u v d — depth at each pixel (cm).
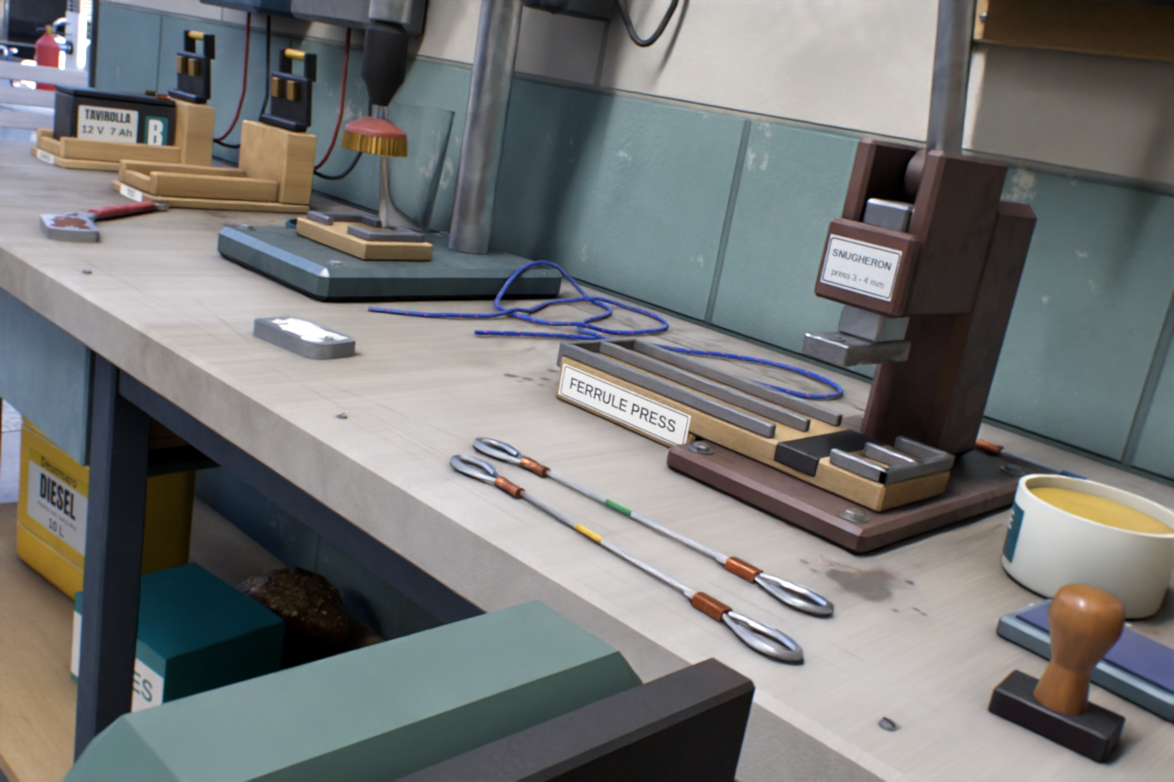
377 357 87.4
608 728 15.7
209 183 141.7
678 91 122.8
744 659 49.2
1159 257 89.9
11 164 150.7
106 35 221.8
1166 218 89.3
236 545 188.0
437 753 15.1
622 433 78.8
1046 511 61.4
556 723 15.6
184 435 90.7
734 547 61.7
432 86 152.2
